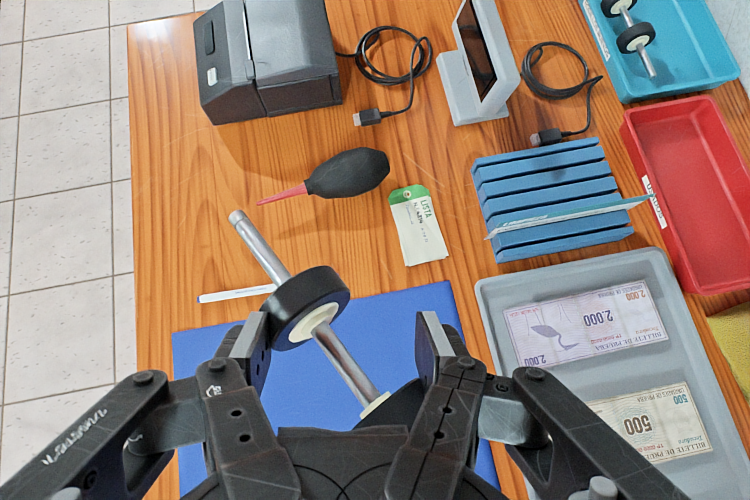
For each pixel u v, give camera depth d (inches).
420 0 23.49
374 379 17.84
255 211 20.20
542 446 4.99
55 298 50.44
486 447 17.00
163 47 23.03
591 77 21.82
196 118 21.72
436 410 4.08
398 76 22.13
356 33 22.97
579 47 22.36
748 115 20.98
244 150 21.13
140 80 22.46
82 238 52.50
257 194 20.44
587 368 17.75
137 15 62.10
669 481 3.57
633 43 21.16
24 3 63.37
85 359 48.35
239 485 3.08
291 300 6.57
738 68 20.39
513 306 18.55
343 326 18.49
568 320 18.04
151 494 16.89
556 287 18.74
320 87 19.97
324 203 20.22
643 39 21.00
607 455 3.84
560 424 4.22
